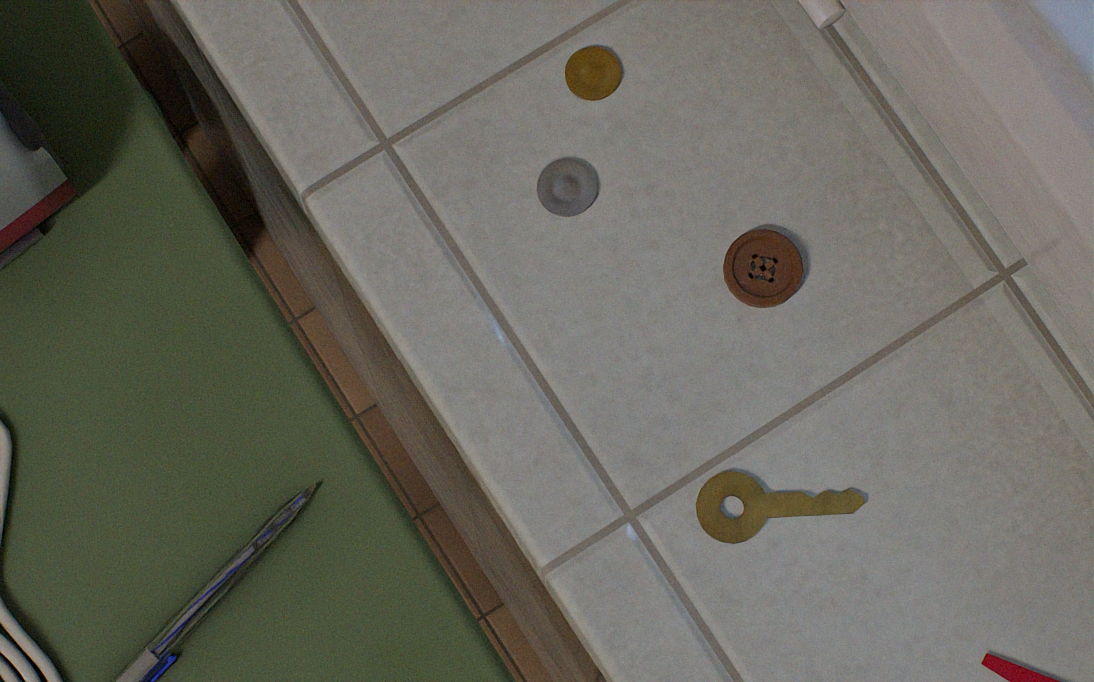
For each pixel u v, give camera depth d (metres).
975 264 0.745
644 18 0.766
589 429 0.732
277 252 1.890
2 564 0.925
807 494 0.727
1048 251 0.689
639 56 0.763
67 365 0.945
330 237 0.750
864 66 0.762
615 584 0.721
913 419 0.733
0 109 0.894
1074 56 0.648
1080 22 0.630
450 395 0.735
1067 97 0.652
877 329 0.740
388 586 0.923
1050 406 0.734
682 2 0.767
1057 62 0.654
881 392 0.735
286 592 0.922
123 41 1.936
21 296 0.952
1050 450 0.731
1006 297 0.743
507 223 0.749
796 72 0.761
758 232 0.744
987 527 0.725
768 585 0.720
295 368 0.945
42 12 0.983
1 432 0.932
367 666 0.915
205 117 1.764
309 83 0.761
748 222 0.749
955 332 0.740
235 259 0.957
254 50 0.764
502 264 0.746
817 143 0.755
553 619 1.376
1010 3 0.659
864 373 0.737
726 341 0.739
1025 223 0.694
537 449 0.731
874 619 0.718
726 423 0.733
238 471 0.934
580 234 0.748
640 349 0.739
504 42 0.764
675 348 0.739
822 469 0.729
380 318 0.745
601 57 0.761
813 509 0.724
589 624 0.718
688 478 0.729
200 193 0.965
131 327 0.949
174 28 1.482
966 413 0.734
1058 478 0.728
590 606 0.719
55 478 0.934
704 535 0.724
